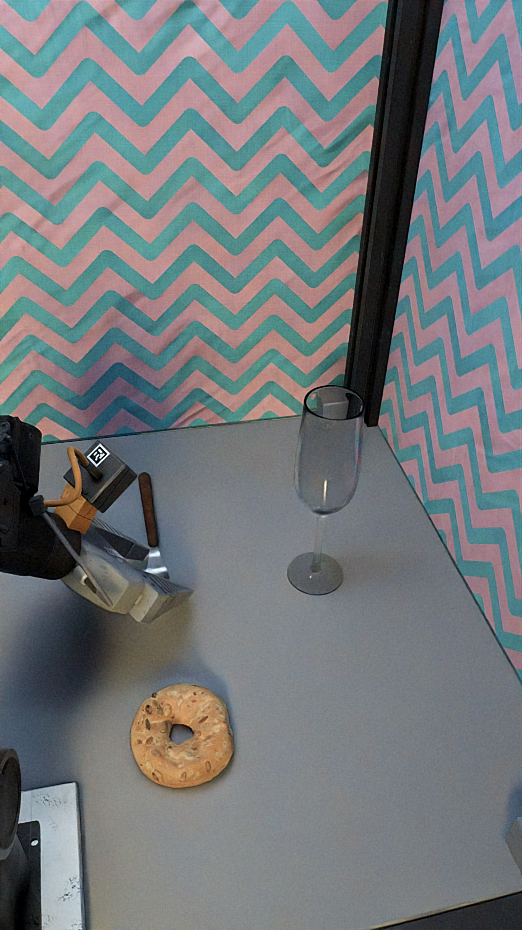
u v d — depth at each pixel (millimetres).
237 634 709
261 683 669
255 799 585
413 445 863
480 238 658
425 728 639
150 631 708
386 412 936
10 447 531
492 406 673
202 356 893
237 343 893
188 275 824
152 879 536
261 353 909
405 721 643
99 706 644
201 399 932
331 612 734
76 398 891
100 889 529
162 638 703
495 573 703
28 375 857
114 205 757
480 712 652
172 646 696
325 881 539
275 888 534
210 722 607
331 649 700
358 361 900
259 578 765
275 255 832
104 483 592
